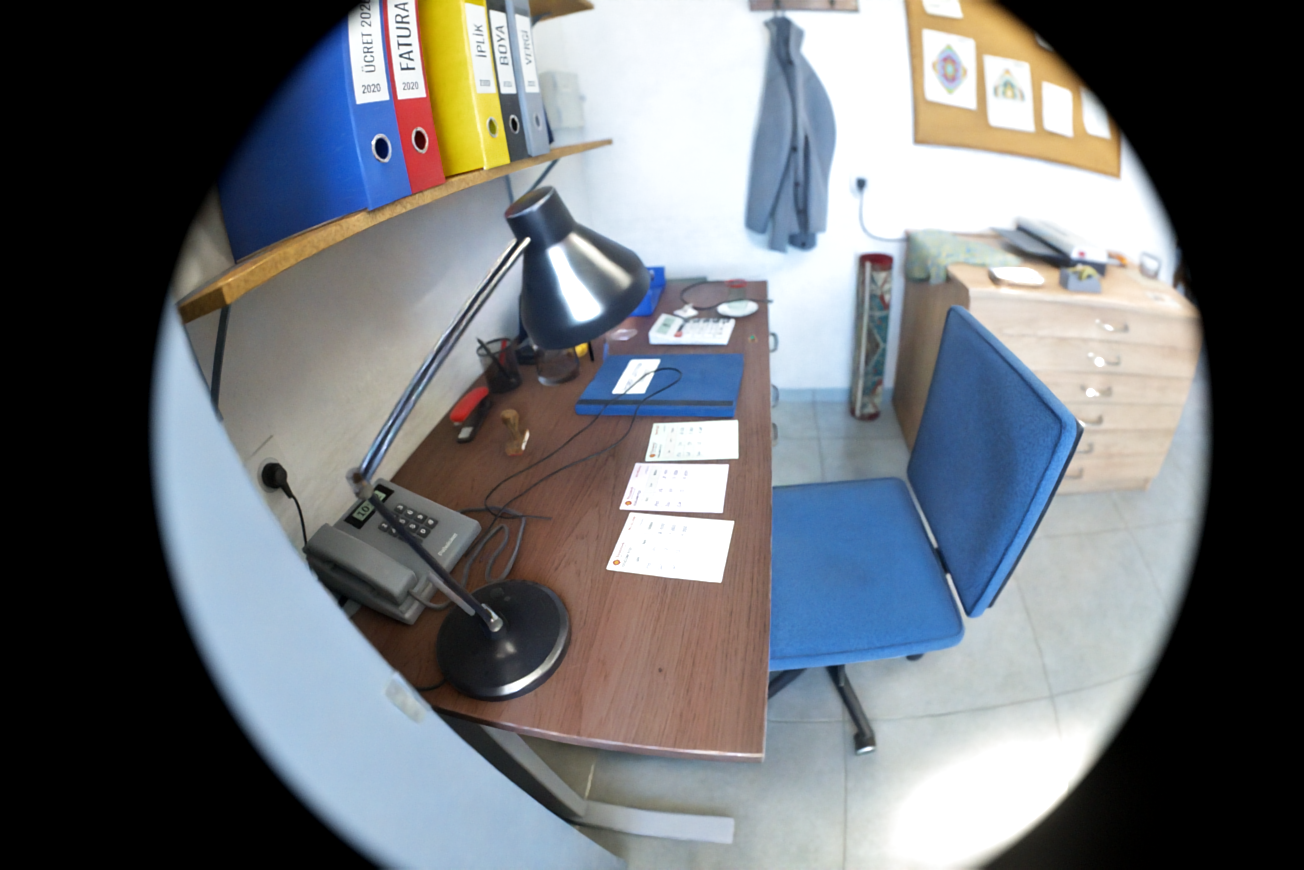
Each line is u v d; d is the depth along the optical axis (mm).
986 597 735
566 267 423
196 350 438
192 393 163
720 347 1135
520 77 696
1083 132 1356
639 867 834
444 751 342
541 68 1384
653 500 734
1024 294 1177
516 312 1366
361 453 785
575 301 431
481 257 1169
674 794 986
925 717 1050
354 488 358
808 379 2248
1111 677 956
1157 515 1372
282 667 204
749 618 551
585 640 547
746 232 1914
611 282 437
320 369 685
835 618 840
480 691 477
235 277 281
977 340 778
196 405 165
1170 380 1200
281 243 455
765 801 948
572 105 1492
